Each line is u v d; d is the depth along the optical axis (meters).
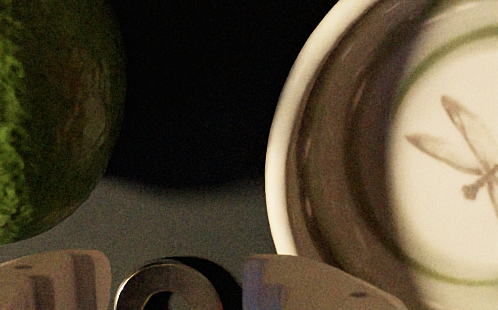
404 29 0.171
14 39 0.136
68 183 0.149
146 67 0.187
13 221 0.147
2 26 0.135
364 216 0.183
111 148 0.157
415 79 0.176
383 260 0.184
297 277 0.087
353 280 0.086
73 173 0.148
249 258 0.096
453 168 0.181
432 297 0.186
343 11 0.159
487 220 0.183
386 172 0.181
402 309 0.079
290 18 0.183
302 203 0.173
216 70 0.186
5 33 0.136
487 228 0.184
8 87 0.136
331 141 0.176
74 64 0.142
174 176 0.192
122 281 0.196
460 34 0.173
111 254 0.197
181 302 0.200
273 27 0.184
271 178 0.168
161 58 0.186
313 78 0.163
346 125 0.177
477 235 0.184
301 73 0.162
